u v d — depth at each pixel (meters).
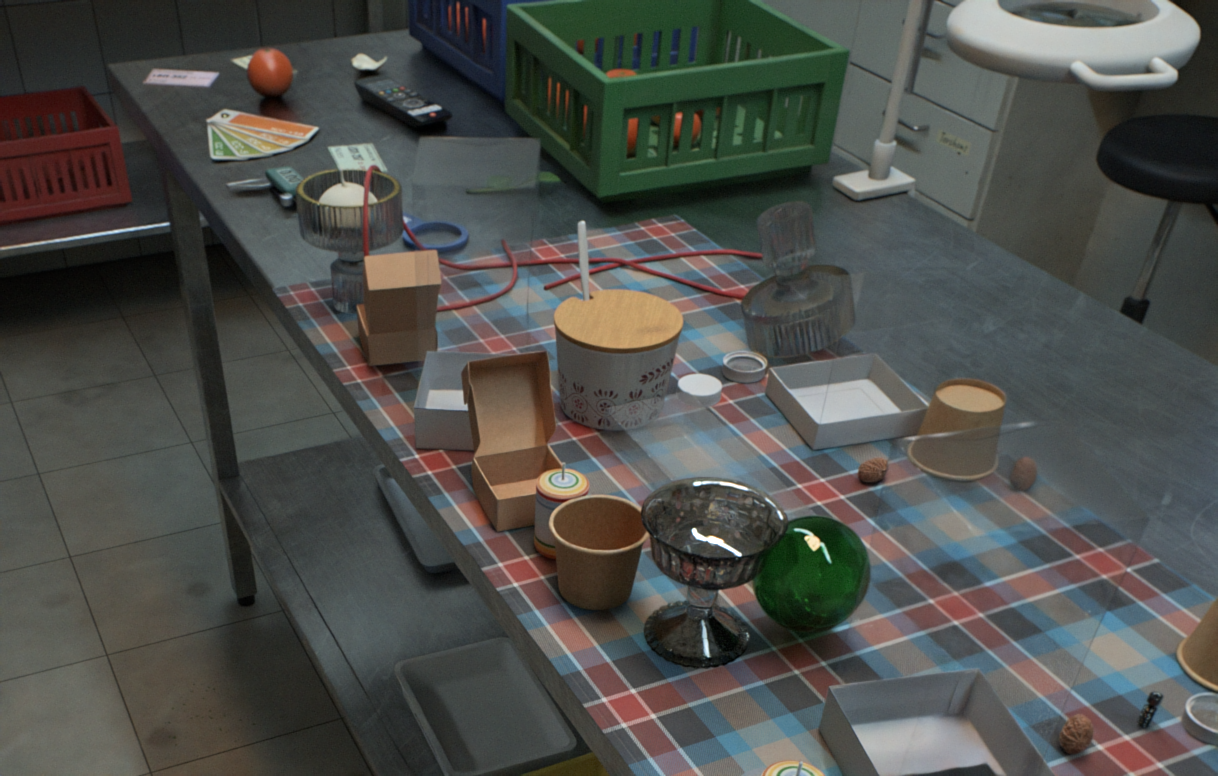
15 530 2.599
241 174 1.546
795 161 1.525
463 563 1.023
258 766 2.117
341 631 1.924
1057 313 1.287
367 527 2.120
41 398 2.979
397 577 2.021
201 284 1.996
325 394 3.003
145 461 2.789
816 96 1.490
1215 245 2.786
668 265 1.367
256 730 2.179
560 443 1.110
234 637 2.358
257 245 1.402
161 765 2.118
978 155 2.819
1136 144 2.447
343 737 2.168
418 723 1.755
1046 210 2.954
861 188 1.487
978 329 1.263
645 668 0.895
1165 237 2.563
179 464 2.781
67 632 2.366
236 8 3.254
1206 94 2.718
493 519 1.014
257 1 3.263
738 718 0.858
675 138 1.549
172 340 3.189
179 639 2.354
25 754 2.136
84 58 3.189
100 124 2.996
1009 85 2.709
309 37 3.363
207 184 1.523
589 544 0.968
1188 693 0.877
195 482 2.731
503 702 1.803
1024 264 1.368
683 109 1.445
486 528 1.017
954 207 2.921
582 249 1.100
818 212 1.469
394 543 2.088
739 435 1.120
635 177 1.468
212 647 2.337
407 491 1.105
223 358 3.125
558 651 0.908
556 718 1.712
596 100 1.415
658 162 1.475
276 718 2.201
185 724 2.189
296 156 1.588
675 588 0.962
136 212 2.987
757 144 1.503
